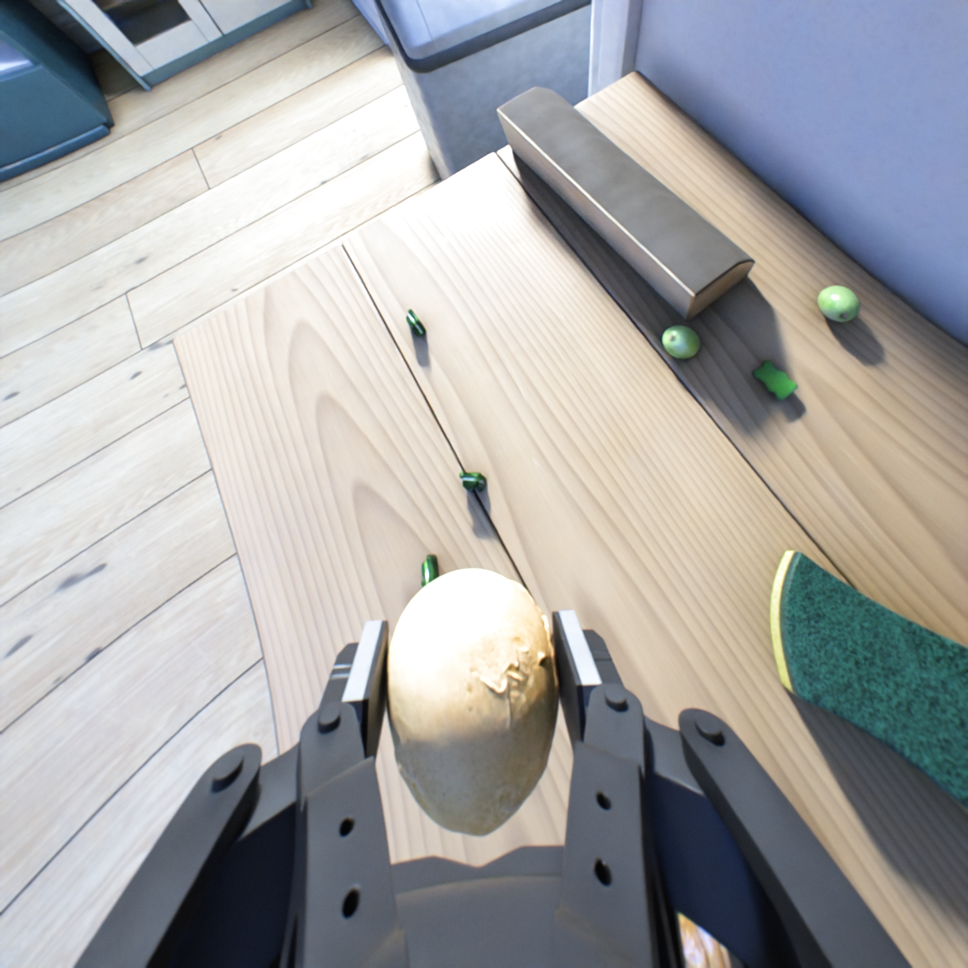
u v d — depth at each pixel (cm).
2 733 115.3
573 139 51.2
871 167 44.6
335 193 159.6
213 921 12.7
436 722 15.4
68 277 159.9
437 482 45.6
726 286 47.3
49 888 106.6
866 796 36.1
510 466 45.3
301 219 157.2
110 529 126.4
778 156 52.8
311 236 154.0
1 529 130.7
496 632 16.3
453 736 15.2
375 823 11.2
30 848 108.7
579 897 10.3
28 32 170.0
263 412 50.6
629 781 11.8
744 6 47.0
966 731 34.8
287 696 41.0
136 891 12.1
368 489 46.2
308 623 42.6
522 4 88.8
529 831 36.7
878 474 41.6
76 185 175.8
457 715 15.3
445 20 87.3
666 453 44.1
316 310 54.5
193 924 12.6
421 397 49.1
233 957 12.8
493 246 54.8
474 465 45.8
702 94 57.7
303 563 44.5
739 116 54.6
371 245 57.0
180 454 131.4
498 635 16.2
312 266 56.9
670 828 13.3
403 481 46.1
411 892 11.2
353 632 41.9
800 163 50.8
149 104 188.1
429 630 16.5
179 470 129.7
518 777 15.5
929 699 35.1
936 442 42.2
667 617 39.5
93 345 148.5
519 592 18.0
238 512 47.0
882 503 40.9
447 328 51.5
